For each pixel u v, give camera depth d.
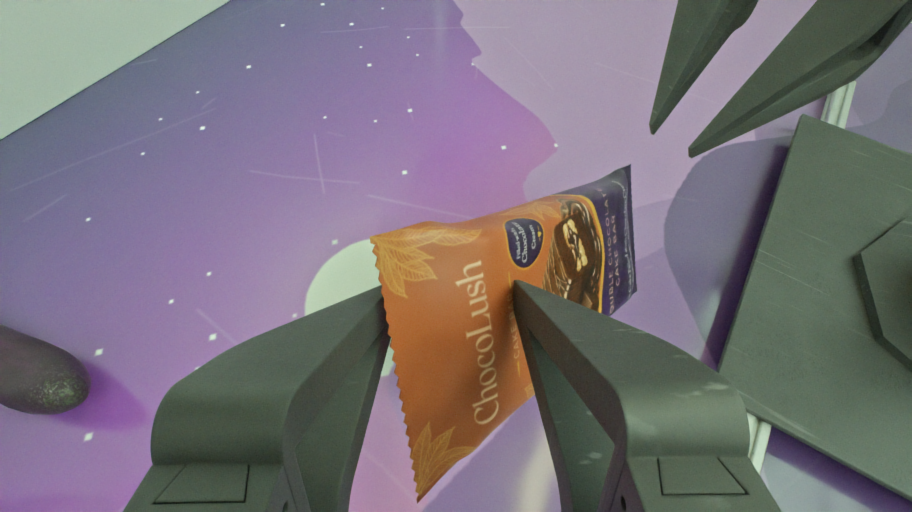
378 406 0.372
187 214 0.458
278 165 0.496
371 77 0.576
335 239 0.451
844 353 0.387
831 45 0.148
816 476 0.361
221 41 0.597
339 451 0.103
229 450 0.068
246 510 0.063
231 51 0.588
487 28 0.640
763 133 0.557
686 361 0.082
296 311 0.411
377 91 0.563
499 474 0.351
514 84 0.582
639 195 0.498
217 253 0.437
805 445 0.373
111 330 0.394
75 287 0.413
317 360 0.083
